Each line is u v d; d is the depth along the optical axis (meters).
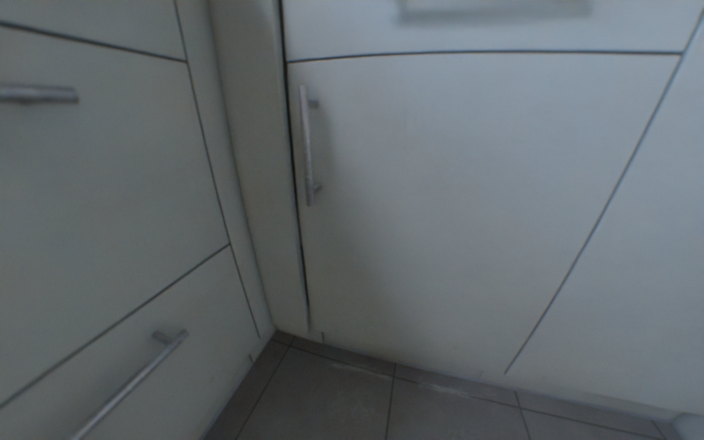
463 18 0.221
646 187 0.232
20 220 0.152
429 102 0.269
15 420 0.154
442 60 0.245
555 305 0.333
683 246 0.243
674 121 0.201
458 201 0.311
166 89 0.247
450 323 0.413
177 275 0.297
